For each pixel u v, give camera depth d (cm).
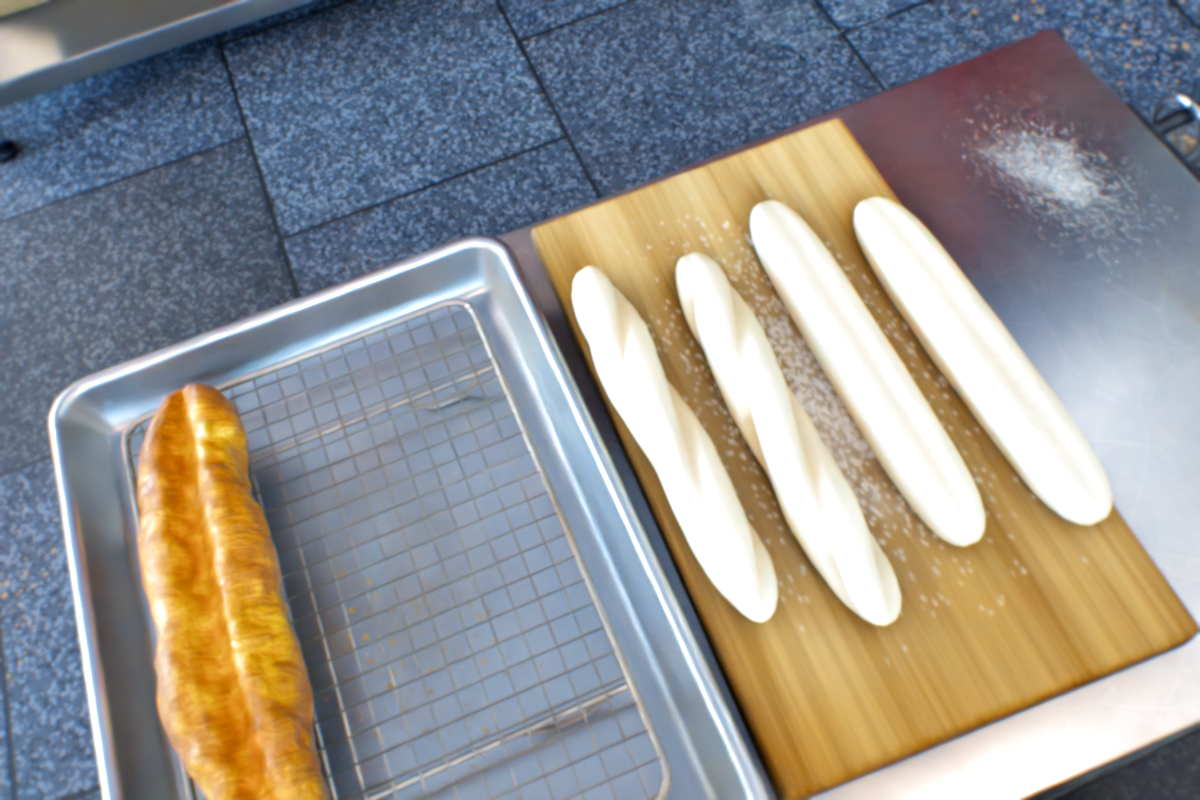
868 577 40.5
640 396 44.8
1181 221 52.0
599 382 48.8
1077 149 54.8
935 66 138.8
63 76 141.5
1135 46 136.8
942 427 44.0
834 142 54.3
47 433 125.2
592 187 135.1
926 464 42.8
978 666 40.6
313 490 49.4
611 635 42.4
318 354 51.1
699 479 43.0
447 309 53.7
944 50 140.0
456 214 135.3
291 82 150.6
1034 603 41.6
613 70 145.0
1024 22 140.9
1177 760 94.7
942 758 41.0
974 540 42.1
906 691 40.4
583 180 135.9
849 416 46.4
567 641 42.5
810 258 48.5
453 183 138.0
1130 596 41.3
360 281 51.9
